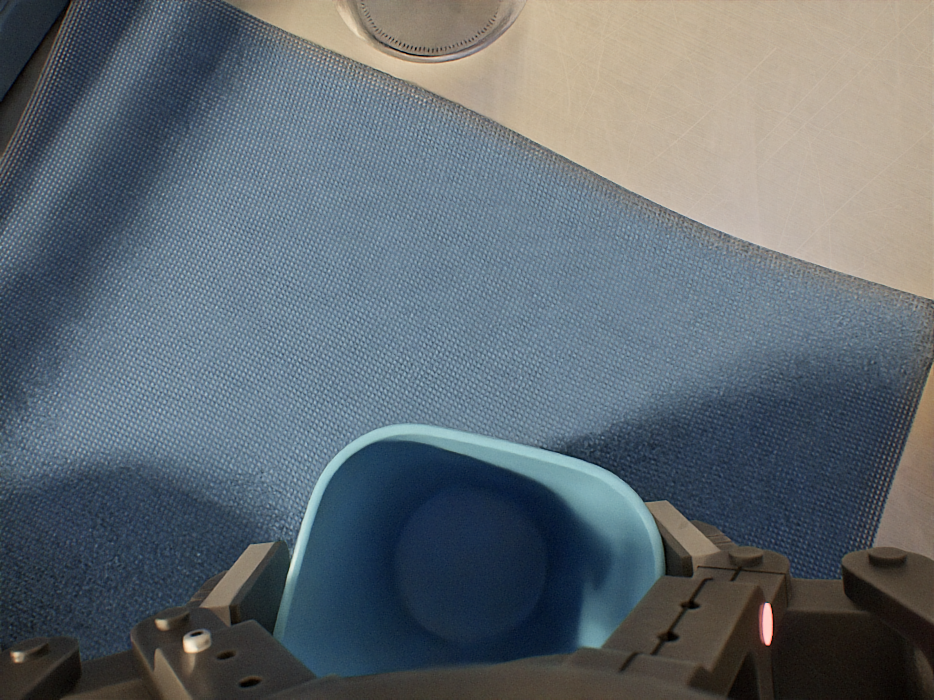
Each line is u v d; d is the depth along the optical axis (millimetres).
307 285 250
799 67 261
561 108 260
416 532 233
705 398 241
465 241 251
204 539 237
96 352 248
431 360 245
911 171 254
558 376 243
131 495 240
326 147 258
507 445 141
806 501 235
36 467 242
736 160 256
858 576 110
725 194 254
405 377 245
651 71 262
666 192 254
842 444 238
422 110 259
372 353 246
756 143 257
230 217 255
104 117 261
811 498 235
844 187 253
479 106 261
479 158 256
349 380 245
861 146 256
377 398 244
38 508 240
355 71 262
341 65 263
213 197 256
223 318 249
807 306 245
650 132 258
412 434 142
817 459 237
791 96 259
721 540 145
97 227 255
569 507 184
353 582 185
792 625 113
